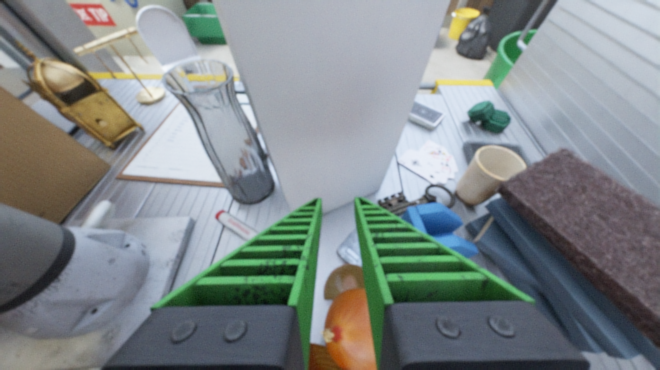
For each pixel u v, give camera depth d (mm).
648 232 192
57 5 536
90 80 367
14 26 517
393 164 417
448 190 366
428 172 403
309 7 121
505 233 295
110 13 2079
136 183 387
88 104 375
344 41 142
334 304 234
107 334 248
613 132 328
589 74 362
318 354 241
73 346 241
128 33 448
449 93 554
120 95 538
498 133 468
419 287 57
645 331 180
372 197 375
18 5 496
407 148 442
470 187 332
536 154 434
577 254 197
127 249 282
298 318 50
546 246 242
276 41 129
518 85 504
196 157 416
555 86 417
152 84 564
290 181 244
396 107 222
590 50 360
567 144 394
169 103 519
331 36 136
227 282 57
